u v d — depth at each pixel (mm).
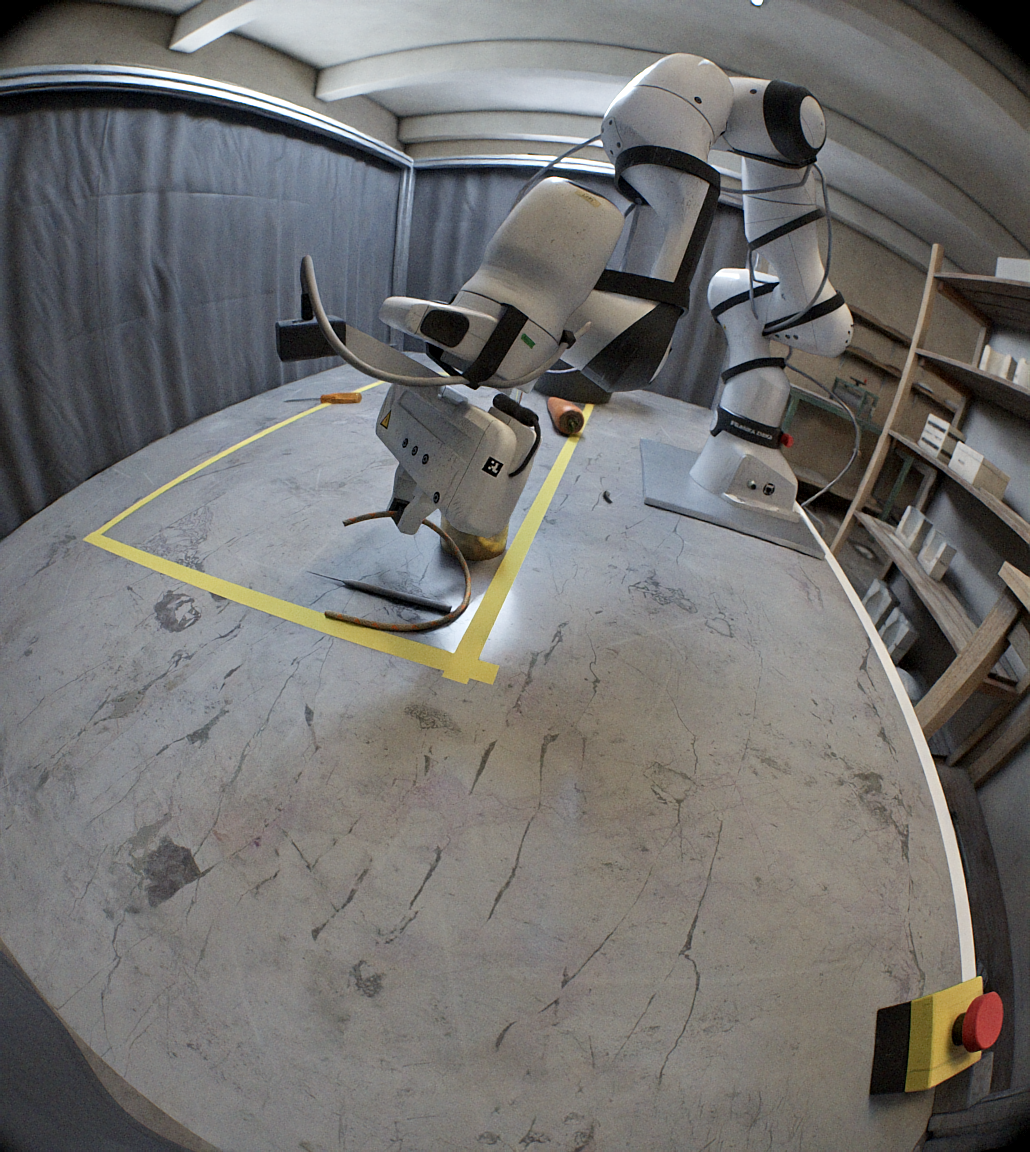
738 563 520
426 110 1739
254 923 170
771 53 492
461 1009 154
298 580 398
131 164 301
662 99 193
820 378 2498
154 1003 111
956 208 663
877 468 1330
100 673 270
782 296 442
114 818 188
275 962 156
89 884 147
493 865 222
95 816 183
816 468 2932
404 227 1193
